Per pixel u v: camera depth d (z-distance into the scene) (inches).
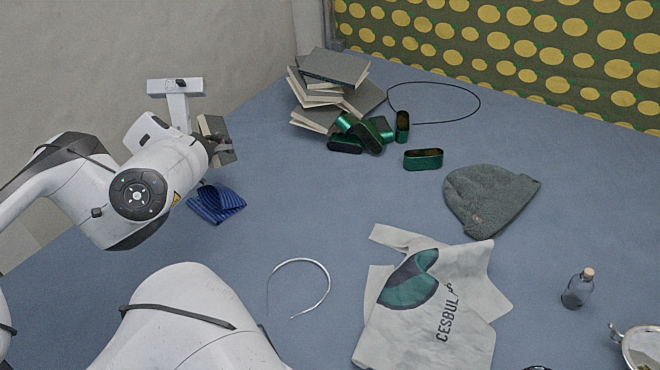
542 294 33.00
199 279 17.04
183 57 54.45
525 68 49.35
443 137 47.04
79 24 42.90
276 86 56.08
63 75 43.48
